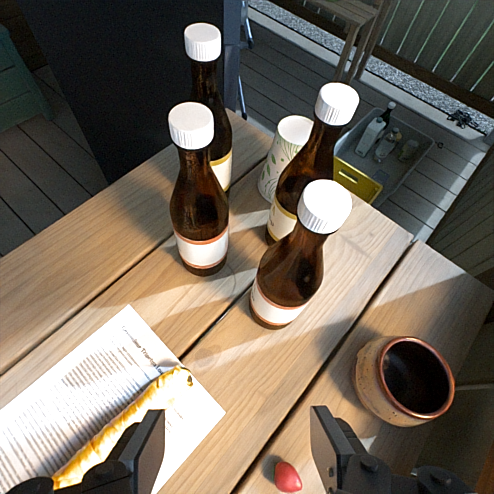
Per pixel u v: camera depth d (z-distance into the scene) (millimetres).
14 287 374
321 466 119
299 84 1986
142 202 445
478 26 1563
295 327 375
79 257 399
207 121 212
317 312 386
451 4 1579
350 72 1901
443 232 1198
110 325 361
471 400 385
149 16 767
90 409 320
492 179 1133
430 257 436
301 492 300
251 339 365
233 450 312
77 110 977
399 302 400
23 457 297
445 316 395
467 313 399
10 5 1611
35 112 1599
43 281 380
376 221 458
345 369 356
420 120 1902
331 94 235
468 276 425
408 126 1643
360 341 373
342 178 1378
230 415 326
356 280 410
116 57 846
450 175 1698
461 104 2013
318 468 124
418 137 1643
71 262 395
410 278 418
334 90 238
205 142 219
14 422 310
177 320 370
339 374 353
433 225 1528
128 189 454
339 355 363
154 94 955
